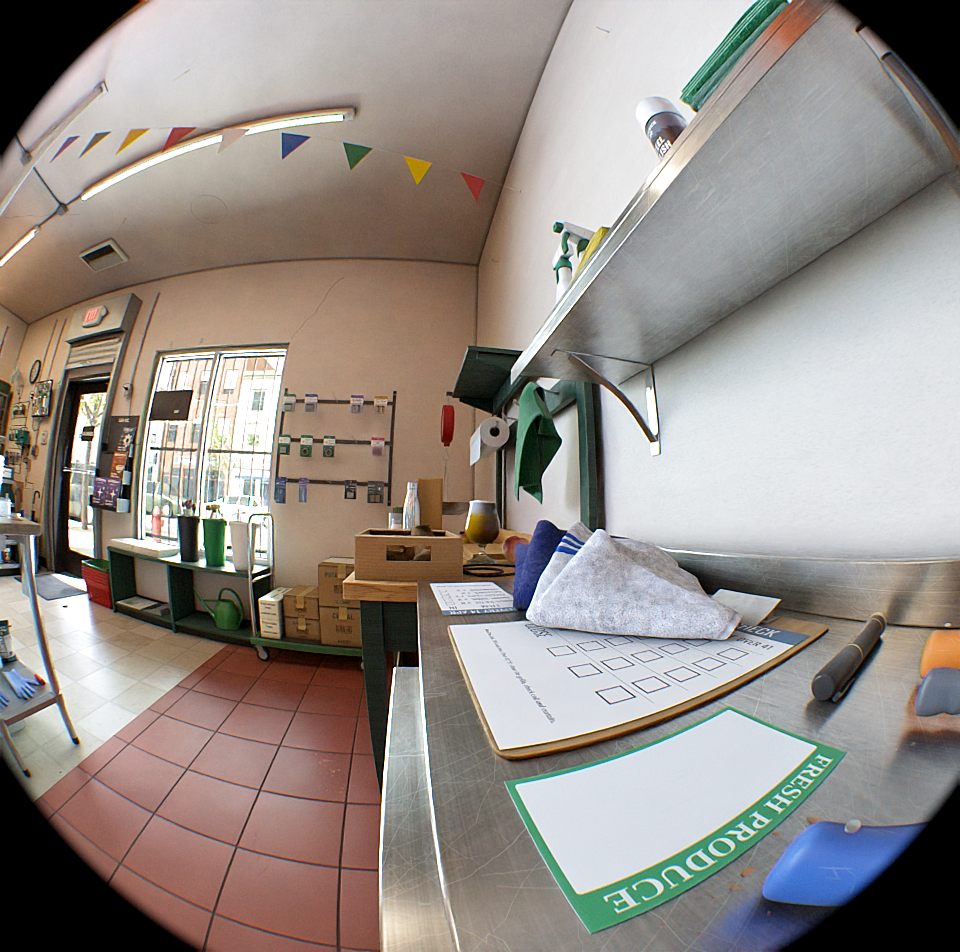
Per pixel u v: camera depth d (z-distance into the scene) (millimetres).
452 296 2825
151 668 1118
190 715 900
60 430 1785
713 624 243
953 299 80
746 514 387
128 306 2001
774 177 170
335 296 2625
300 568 2283
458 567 707
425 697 195
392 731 212
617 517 721
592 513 771
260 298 2488
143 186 1162
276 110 1104
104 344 1988
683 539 511
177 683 1109
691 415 507
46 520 1565
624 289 392
